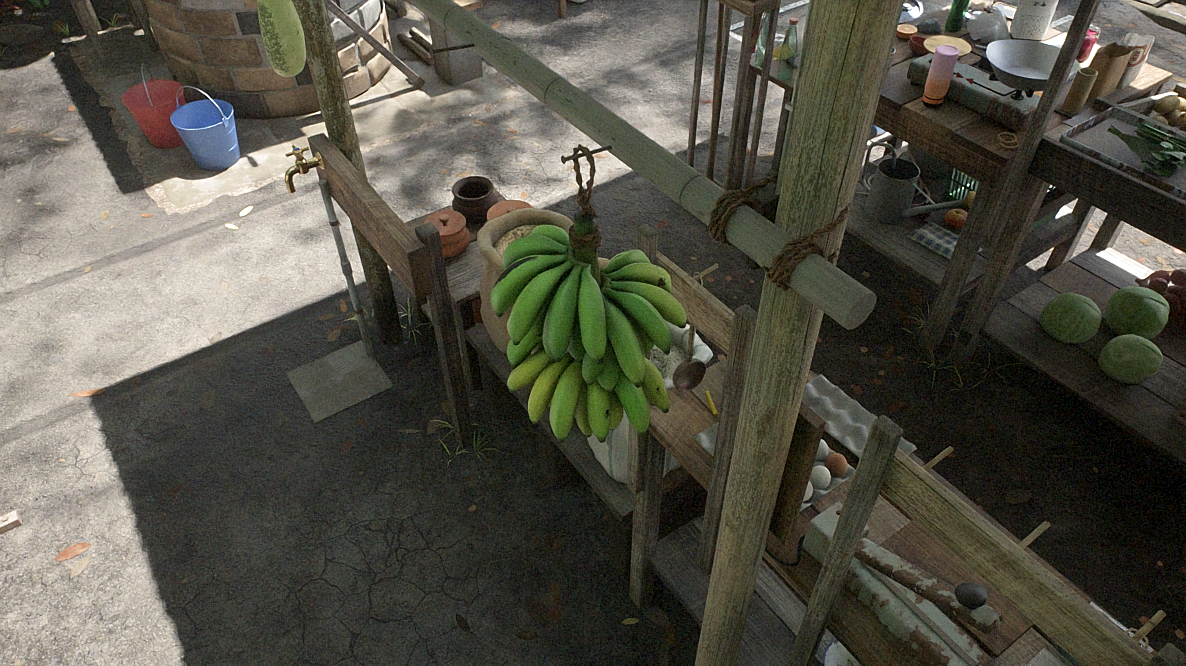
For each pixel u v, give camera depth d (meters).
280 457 2.702
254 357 3.027
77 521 2.543
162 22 3.985
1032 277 3.278
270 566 2.423
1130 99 2.665
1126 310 2.680
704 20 3.129
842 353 2.998
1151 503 2.535
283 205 3.694
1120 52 2.607
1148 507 2.525
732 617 1.519
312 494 2.598
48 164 3.949
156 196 3.752
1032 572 1.019
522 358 1.261
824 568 1.363
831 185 0.864
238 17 3.848
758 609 2.050
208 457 2.707
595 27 4.929
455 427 2.674
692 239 3.482
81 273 3.378
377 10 4.337
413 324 3.131
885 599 1.402
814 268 0.844
